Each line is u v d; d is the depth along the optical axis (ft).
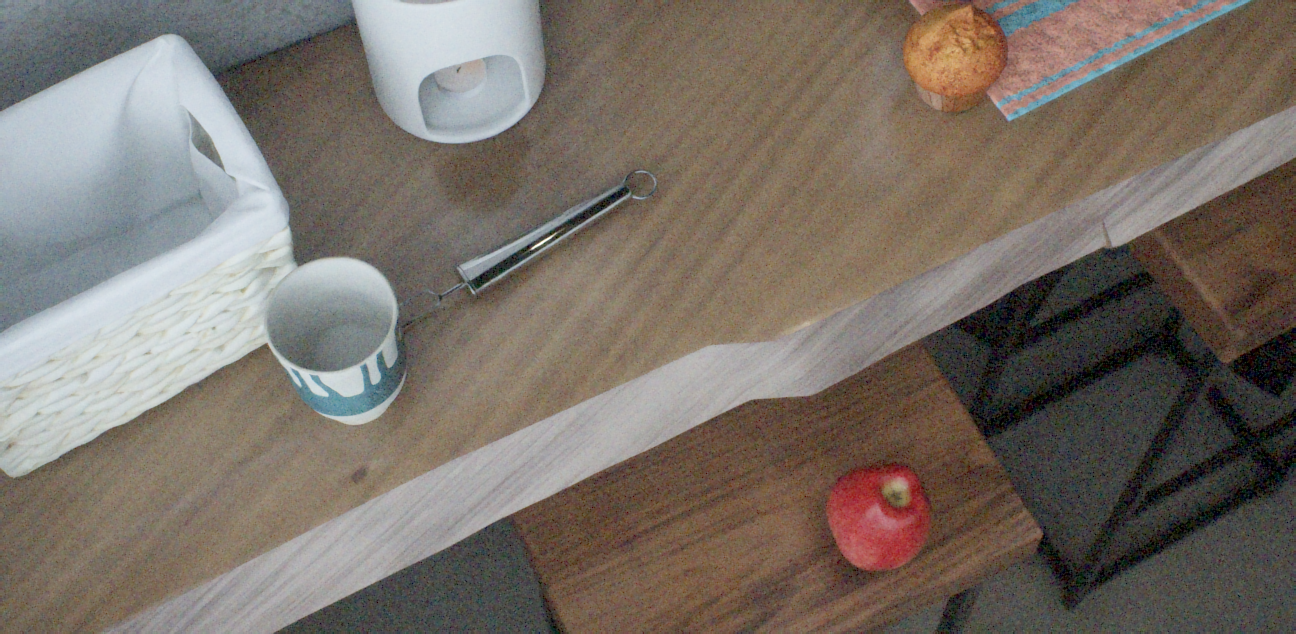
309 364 3.452
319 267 3.286
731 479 4.188
